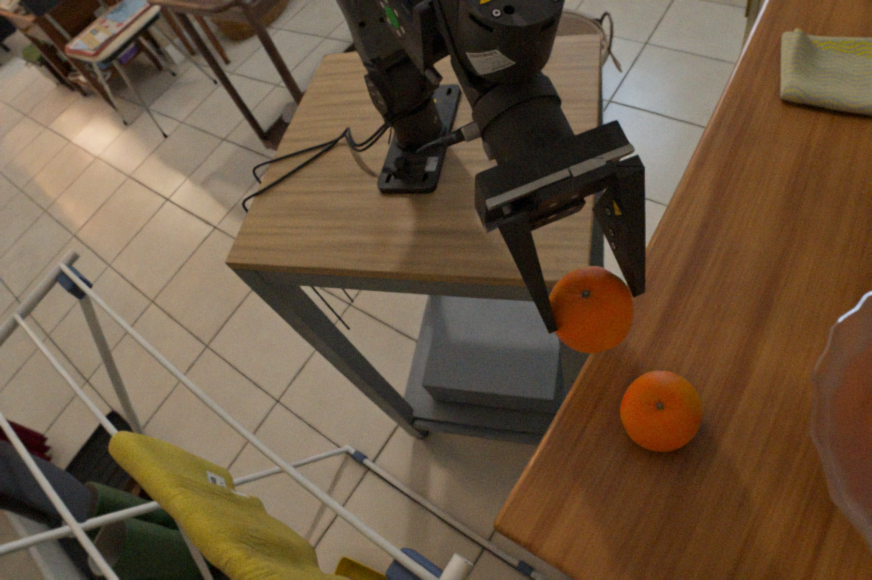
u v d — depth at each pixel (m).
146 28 2.153
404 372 1.479
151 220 2.103
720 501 0.378
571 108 0.676
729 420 0.408
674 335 0.458
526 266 0.343
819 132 0.531
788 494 0.368
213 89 2.521
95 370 1.753
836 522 0.349
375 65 0.565
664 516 0.383
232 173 2.126
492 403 1.190
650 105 1.788
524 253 0.339
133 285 1.929
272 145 1.927
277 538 0.465
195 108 2.472
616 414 0.435
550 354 1.142
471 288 0.603
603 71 1.932
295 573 0.408
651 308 0.477
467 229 0.612
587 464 0.419
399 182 0.663
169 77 2.715
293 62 2.463
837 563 0.336
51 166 2.565
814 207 0.487
